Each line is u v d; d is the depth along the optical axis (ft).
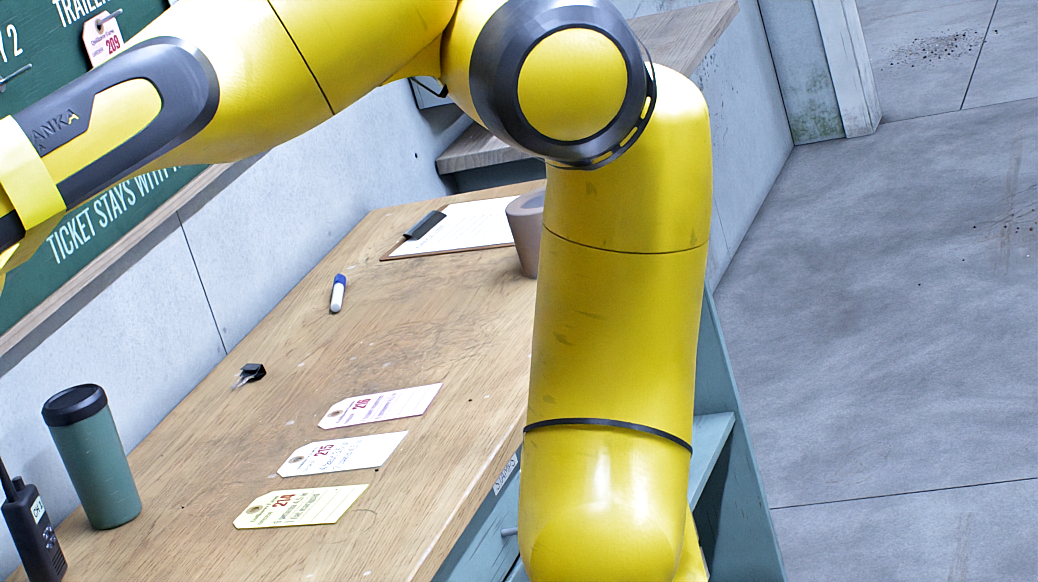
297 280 10.522
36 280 8.312
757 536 11.323
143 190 9.153
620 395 4.339
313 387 8.978
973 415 13.536
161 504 8.205
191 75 3.765
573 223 4.290
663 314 4.328
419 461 7.875
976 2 23.388
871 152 19.332
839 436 13.833
